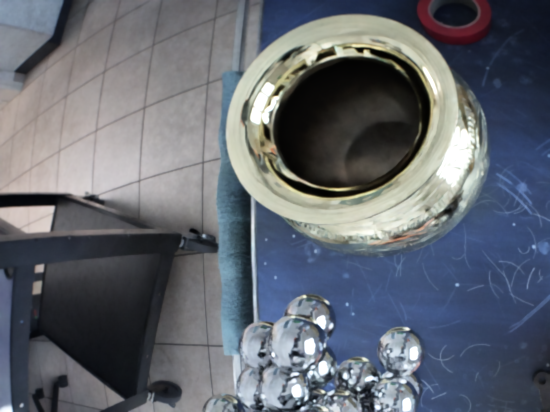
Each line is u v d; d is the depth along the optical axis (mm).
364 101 262
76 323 1231
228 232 384
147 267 1066
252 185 191
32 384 1759
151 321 1118
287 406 91
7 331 663
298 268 335
